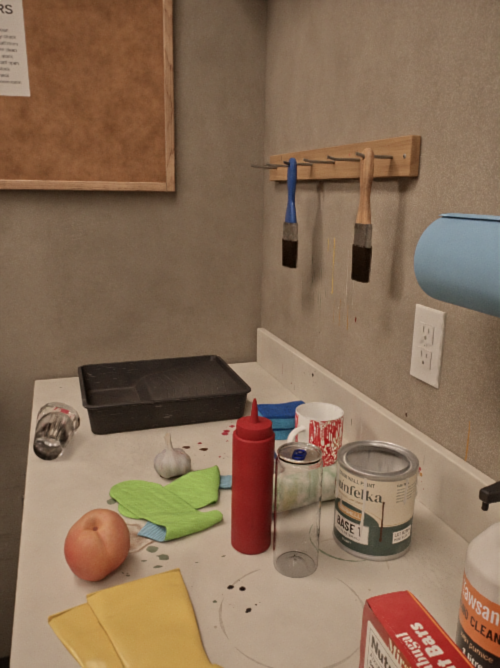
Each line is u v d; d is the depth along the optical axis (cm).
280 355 140.0
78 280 139.8
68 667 56.2
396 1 88.5
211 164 143.9
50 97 127.3
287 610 64.4
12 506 147.4
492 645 51.9
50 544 75.7
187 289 149.3
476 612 52.9
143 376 135.8
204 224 146.8
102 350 145.7
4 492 145.9
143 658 55.6
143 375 136.0
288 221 117.4
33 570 70.4
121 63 130.5
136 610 61.8
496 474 74.2
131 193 139.2
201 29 135.7
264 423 72.1
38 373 141.8
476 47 72.7
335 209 112.2
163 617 61.2
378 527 72.2
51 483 91.4
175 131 139.2
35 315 138.4
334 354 116.5
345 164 103.6
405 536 73.8
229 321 155.3
